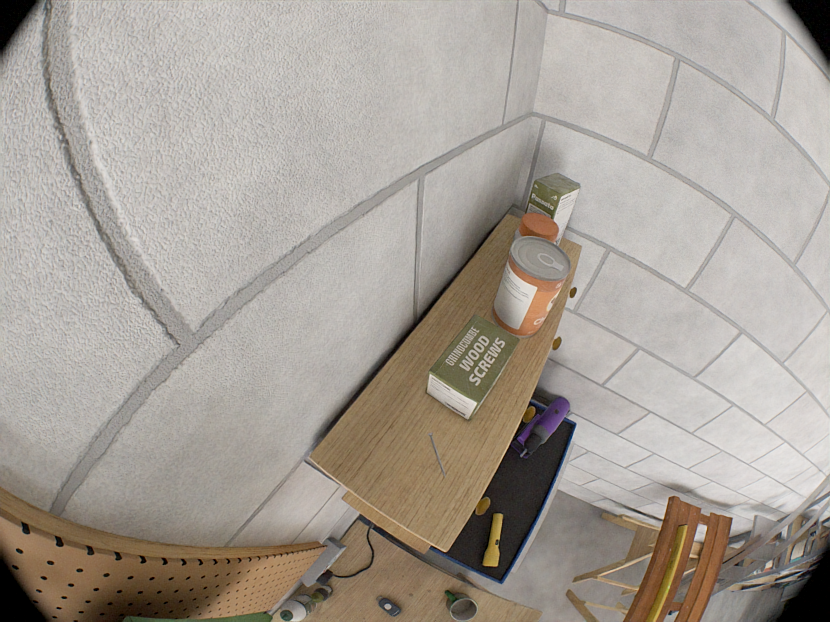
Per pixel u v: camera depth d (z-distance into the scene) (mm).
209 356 141
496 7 204
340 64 125
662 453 816
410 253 308
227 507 197
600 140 444
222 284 133
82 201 54
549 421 706
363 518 897
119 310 84
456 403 294
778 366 347
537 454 849
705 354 525
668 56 247
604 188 500
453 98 235
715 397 550
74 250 58
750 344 407
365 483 259
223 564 173
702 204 371
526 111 448
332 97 135
